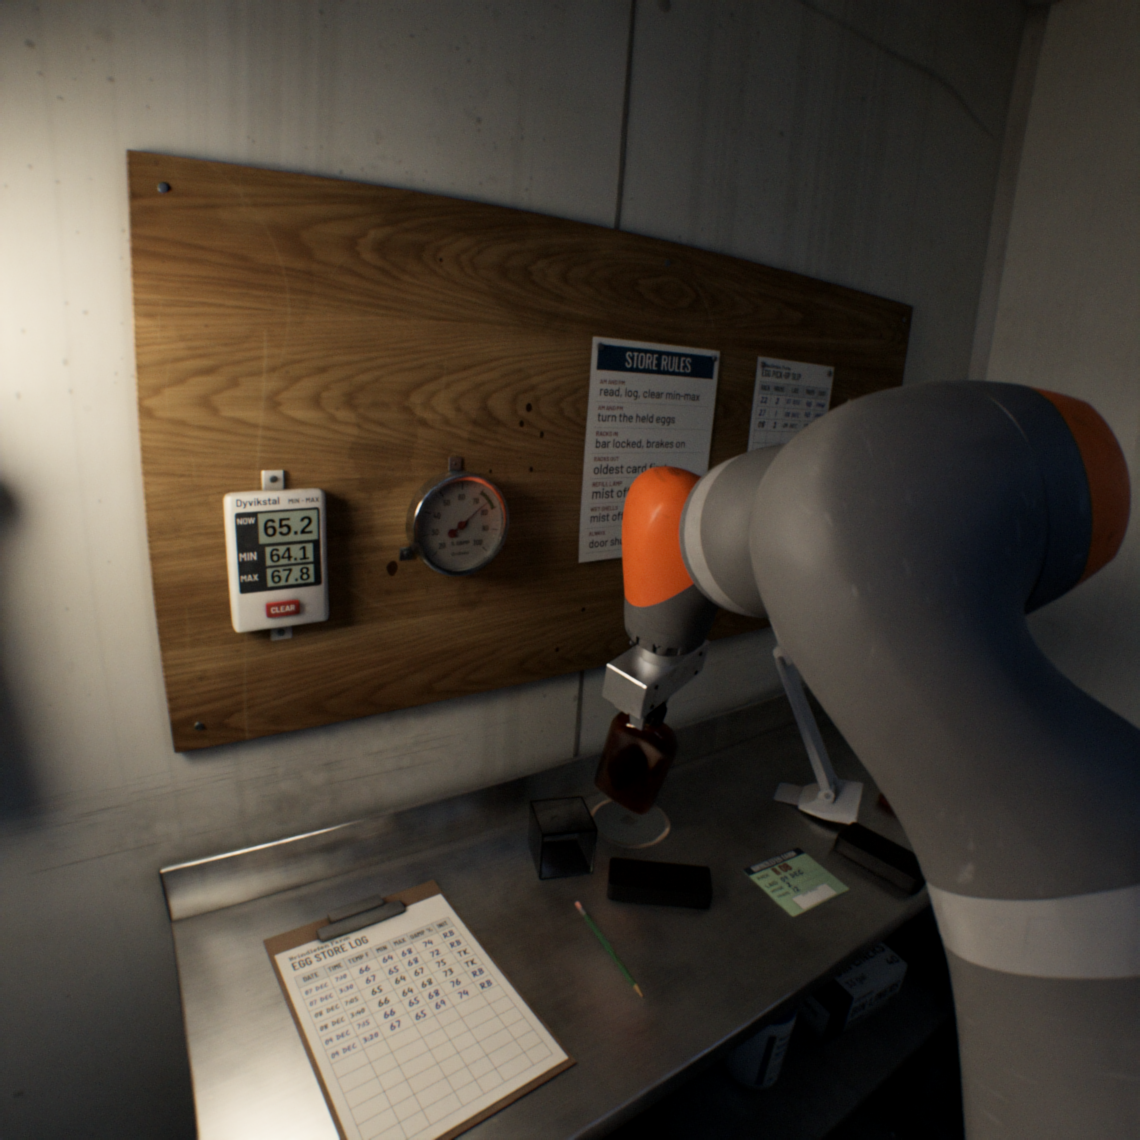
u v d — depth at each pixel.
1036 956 0.256
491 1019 0.666
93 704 0.655
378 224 0.677
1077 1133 0.235
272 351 0.656
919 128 1.130
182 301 0.596
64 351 0.563
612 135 0.807
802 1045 1.252
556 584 0.935
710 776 1.158
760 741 1.282
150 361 0.596
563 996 0.707
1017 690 0.263
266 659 0.738
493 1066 0.613
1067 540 0.289
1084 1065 0.239
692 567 0.546
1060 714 0.261
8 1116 0.709
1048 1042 0.249
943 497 0.278
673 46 0.816
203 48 0.553
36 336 0.547
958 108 1.180
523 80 0.725
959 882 0.286
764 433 1.081
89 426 0.591
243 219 0.605
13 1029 0.686
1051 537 0.285
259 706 0.747
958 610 0.270
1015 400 0.302
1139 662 1.222
